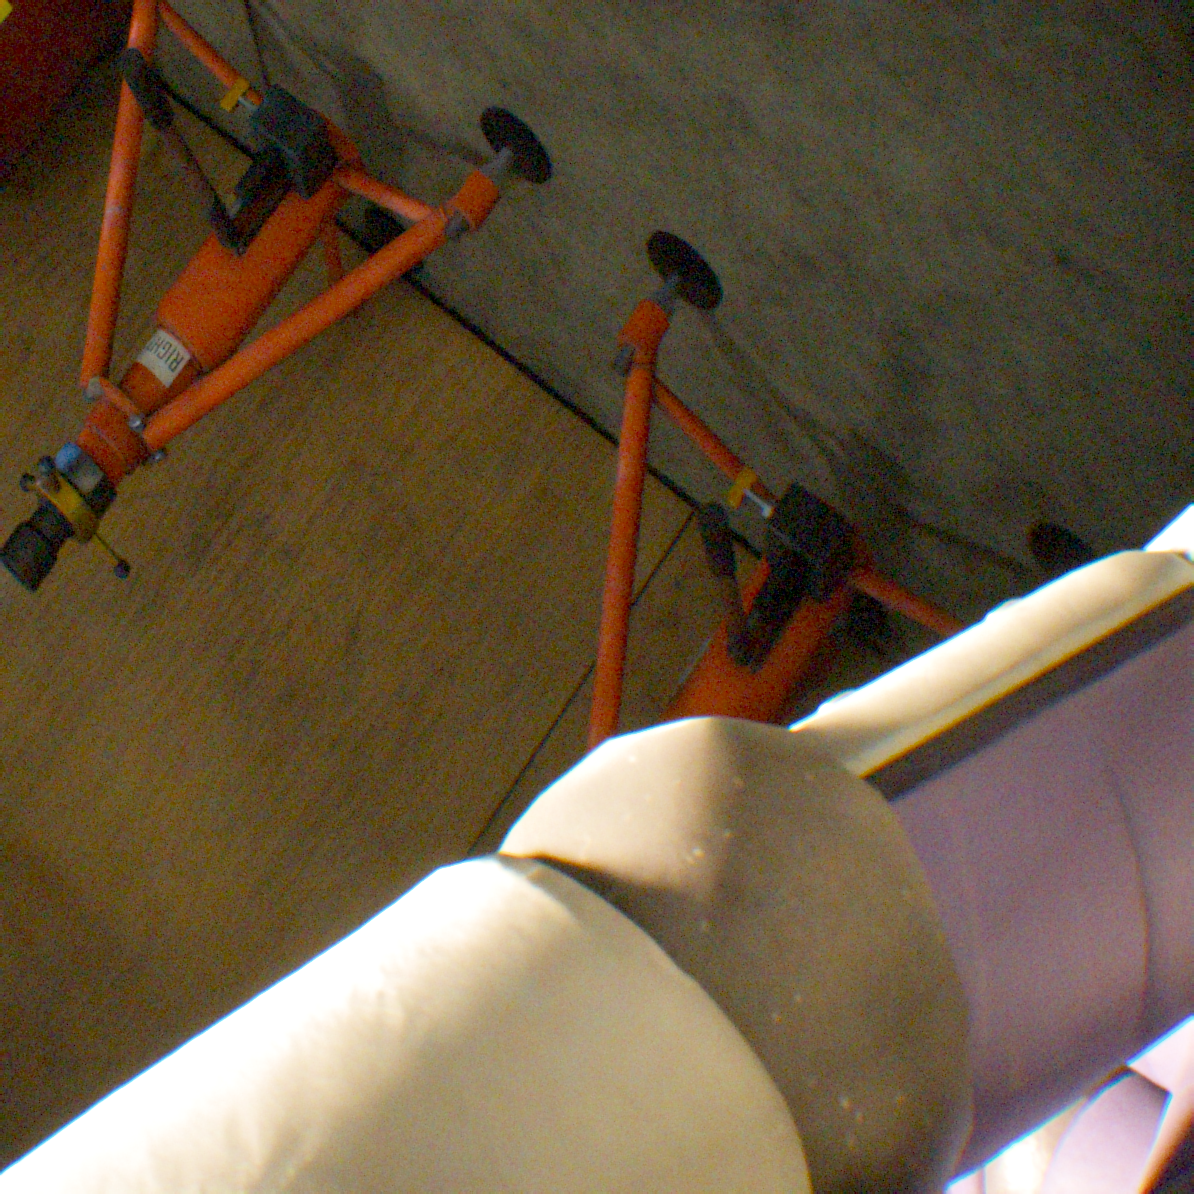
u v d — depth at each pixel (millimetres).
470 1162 89
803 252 2487
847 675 3002
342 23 2959
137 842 3084
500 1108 91
